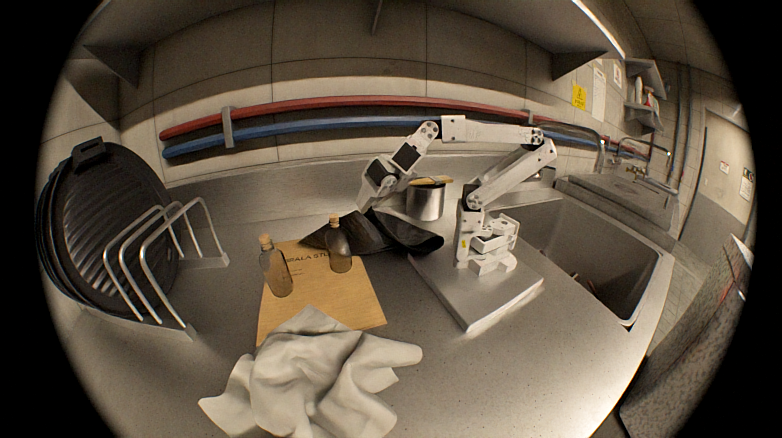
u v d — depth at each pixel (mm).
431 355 209
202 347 167
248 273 320
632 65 656
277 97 418
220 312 230
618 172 1049
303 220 515
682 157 888
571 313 230
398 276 339
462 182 637
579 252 619
